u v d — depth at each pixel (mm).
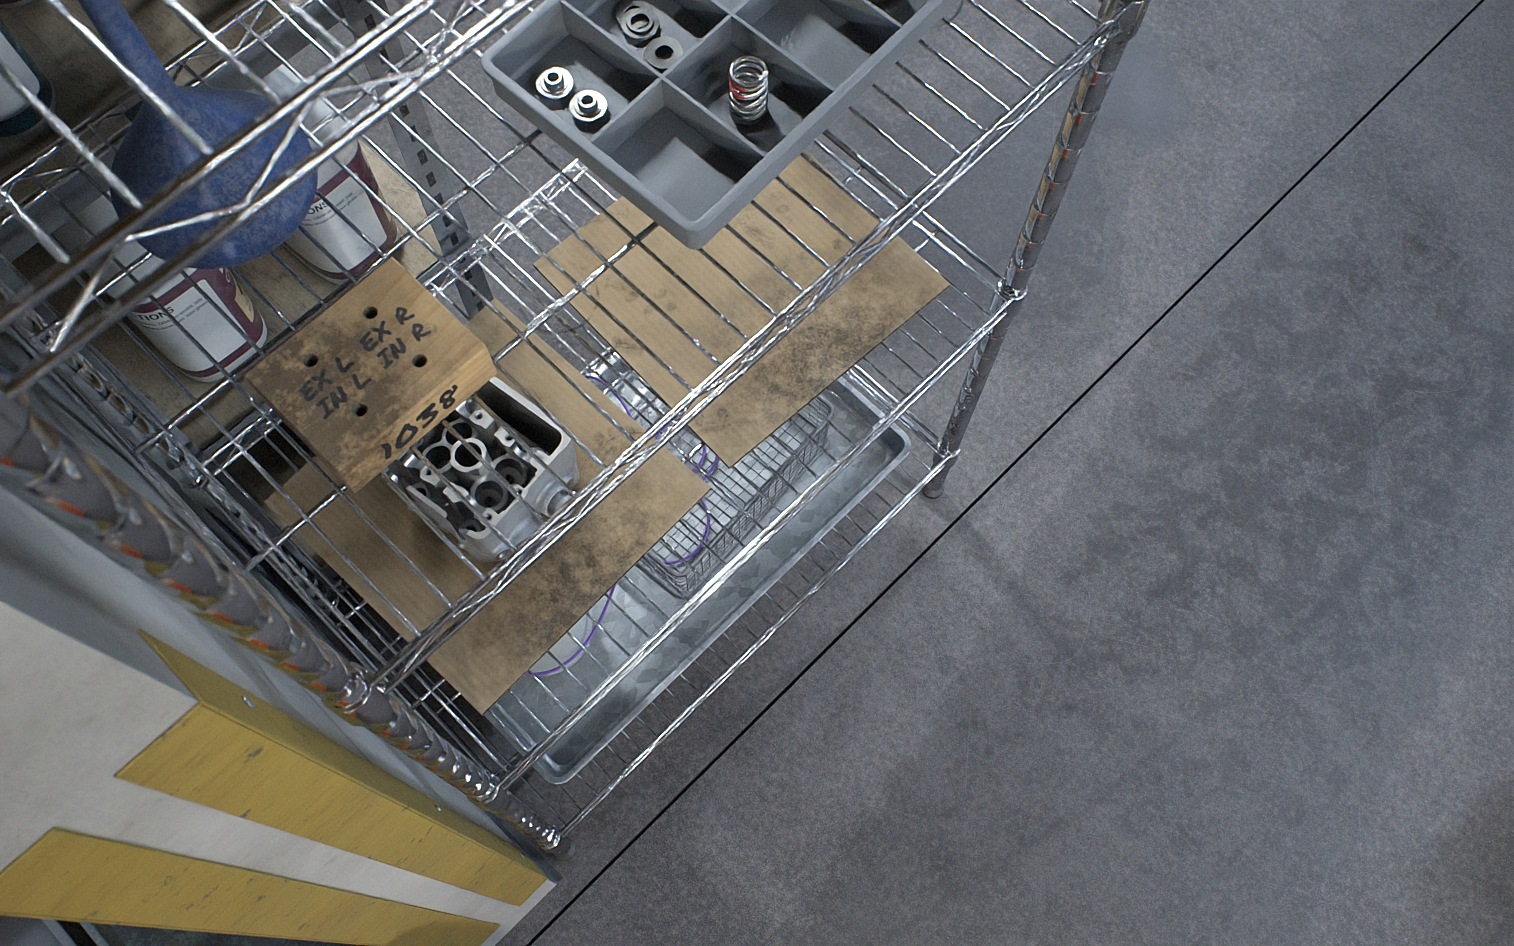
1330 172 2097
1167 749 1793
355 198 1327
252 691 756
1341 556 1884
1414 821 1762
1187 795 1772
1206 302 2020
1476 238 2057
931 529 1897
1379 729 1802
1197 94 2146
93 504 454
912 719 1806
